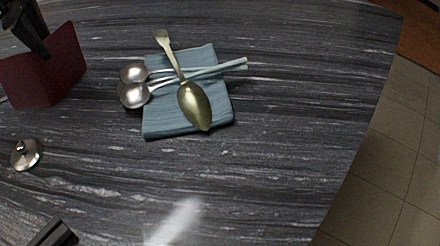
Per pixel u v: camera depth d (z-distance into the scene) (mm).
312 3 753
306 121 456
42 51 421
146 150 428
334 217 1157
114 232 340
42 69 453
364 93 498
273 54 582
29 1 397
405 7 2655
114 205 367
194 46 610
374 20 698
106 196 376
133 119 472
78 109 494
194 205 366
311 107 477
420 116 1528
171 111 458
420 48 2063
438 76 1800
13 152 420
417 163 1302
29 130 463
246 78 532
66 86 524
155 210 362
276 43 610
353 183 1262
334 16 701
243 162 408
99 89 528
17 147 402
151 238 336
